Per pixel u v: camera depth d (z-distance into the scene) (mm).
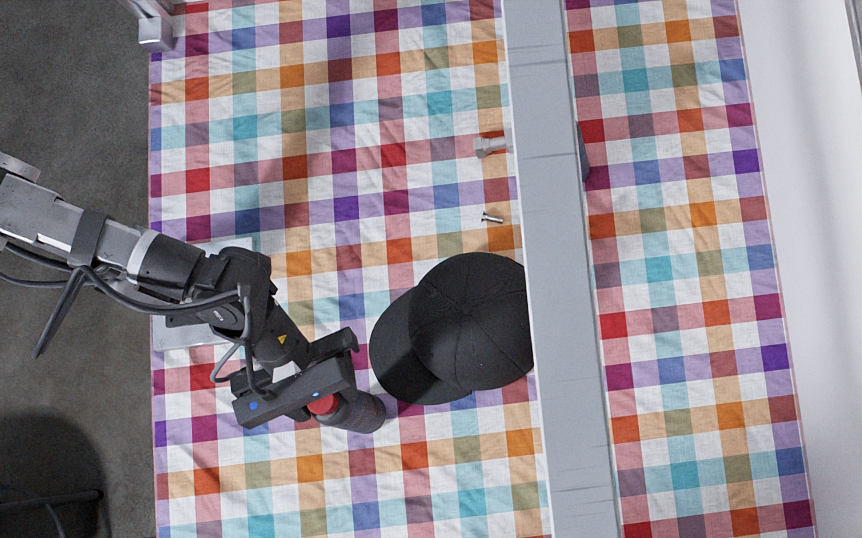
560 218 509
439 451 1259
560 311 500
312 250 1302
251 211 1308
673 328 1304
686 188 1342
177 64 1345
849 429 962
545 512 1250
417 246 1309
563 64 526
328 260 1300
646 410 1281
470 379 1205
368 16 1371
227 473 1240
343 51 1359
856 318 866
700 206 1338
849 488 1001
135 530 2006
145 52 2213
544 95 522
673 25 1389
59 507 2007
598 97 1362
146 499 2020
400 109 1346
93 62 2203
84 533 1999
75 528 2000
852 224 835
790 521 1262
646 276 1316
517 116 519
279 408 976
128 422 2049
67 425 2041
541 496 1254
